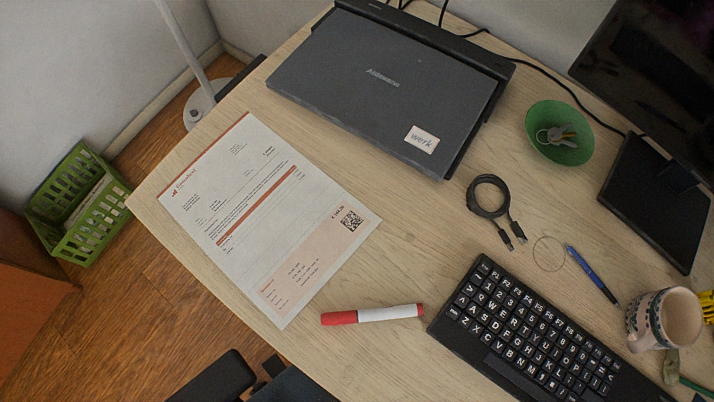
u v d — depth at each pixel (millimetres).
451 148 538
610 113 611
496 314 463
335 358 463
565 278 499
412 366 458
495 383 435
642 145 565
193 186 555
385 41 620
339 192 550
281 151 577
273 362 795
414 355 463
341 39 622
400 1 668
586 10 523
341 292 496
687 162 441
